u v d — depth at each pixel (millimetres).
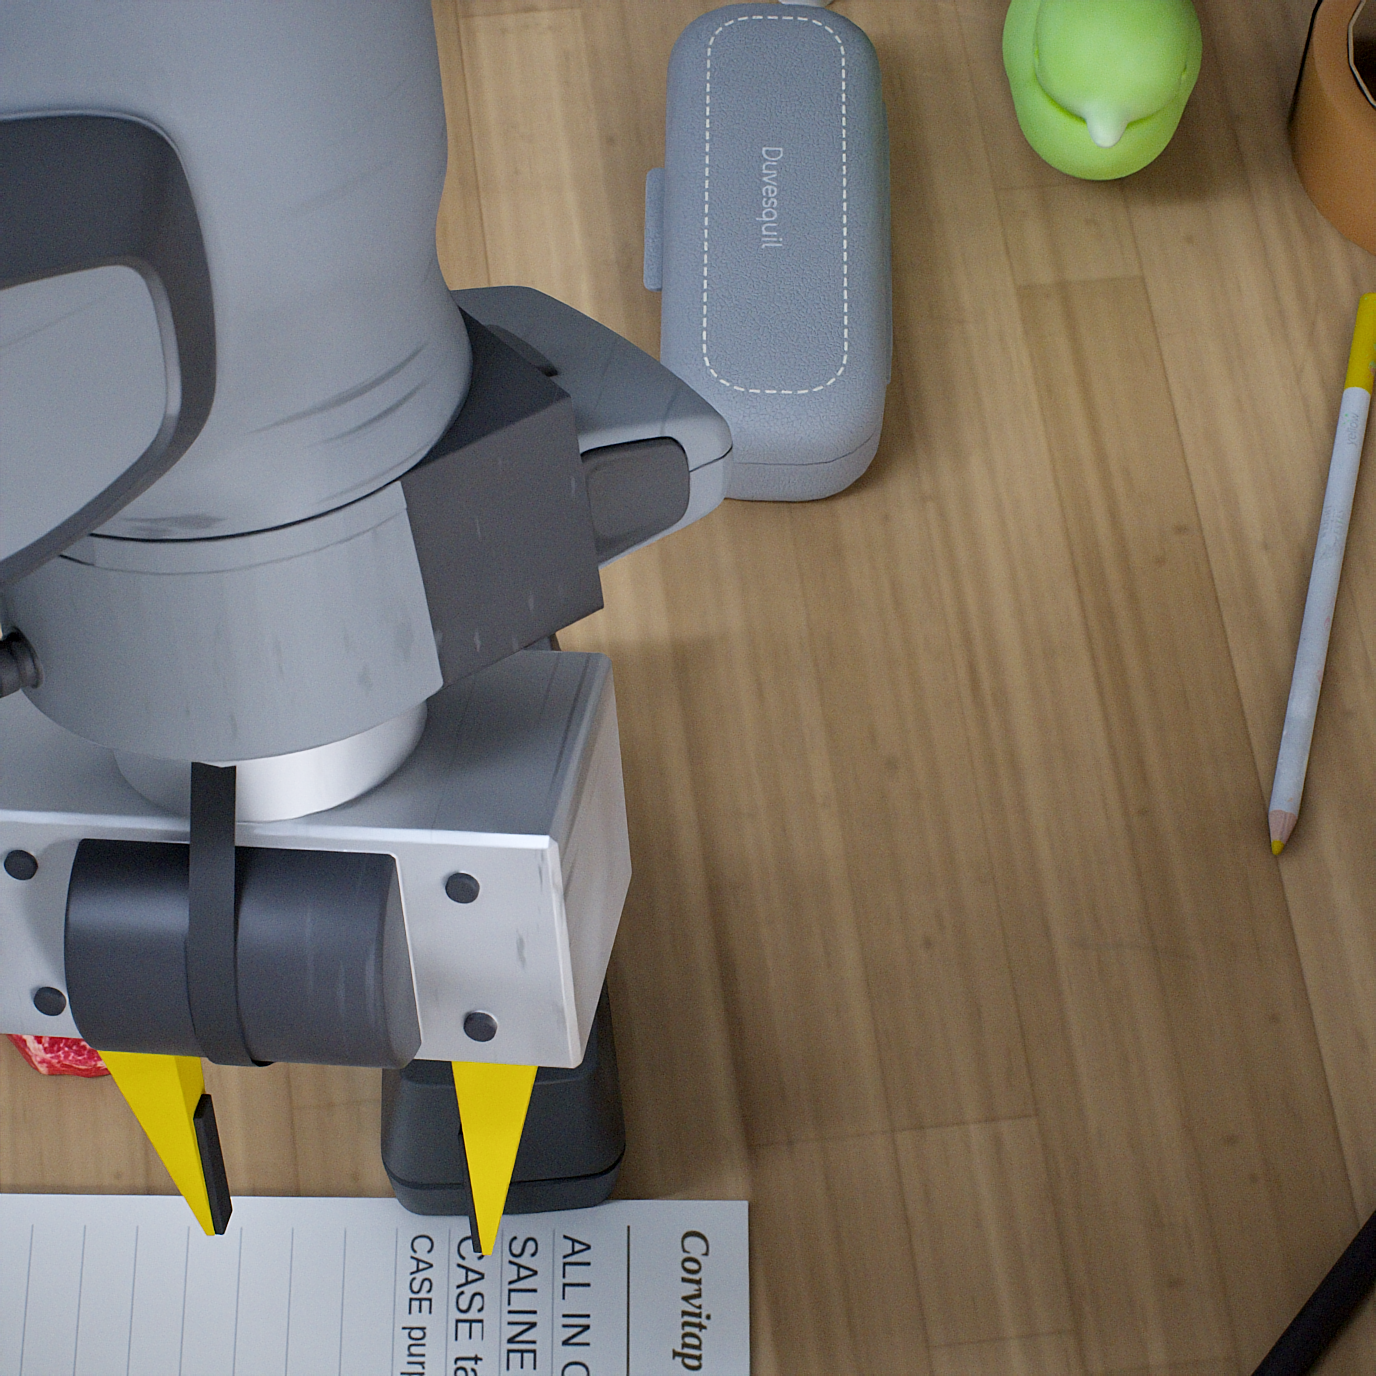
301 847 698
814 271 1164
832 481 1162
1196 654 1150
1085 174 1197
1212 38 1270
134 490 603
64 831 705
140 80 590
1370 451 1189
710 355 1148
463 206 1228
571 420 669
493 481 666
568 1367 1031
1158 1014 1090
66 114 582
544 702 721
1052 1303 1046
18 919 720
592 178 1235
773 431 1141
